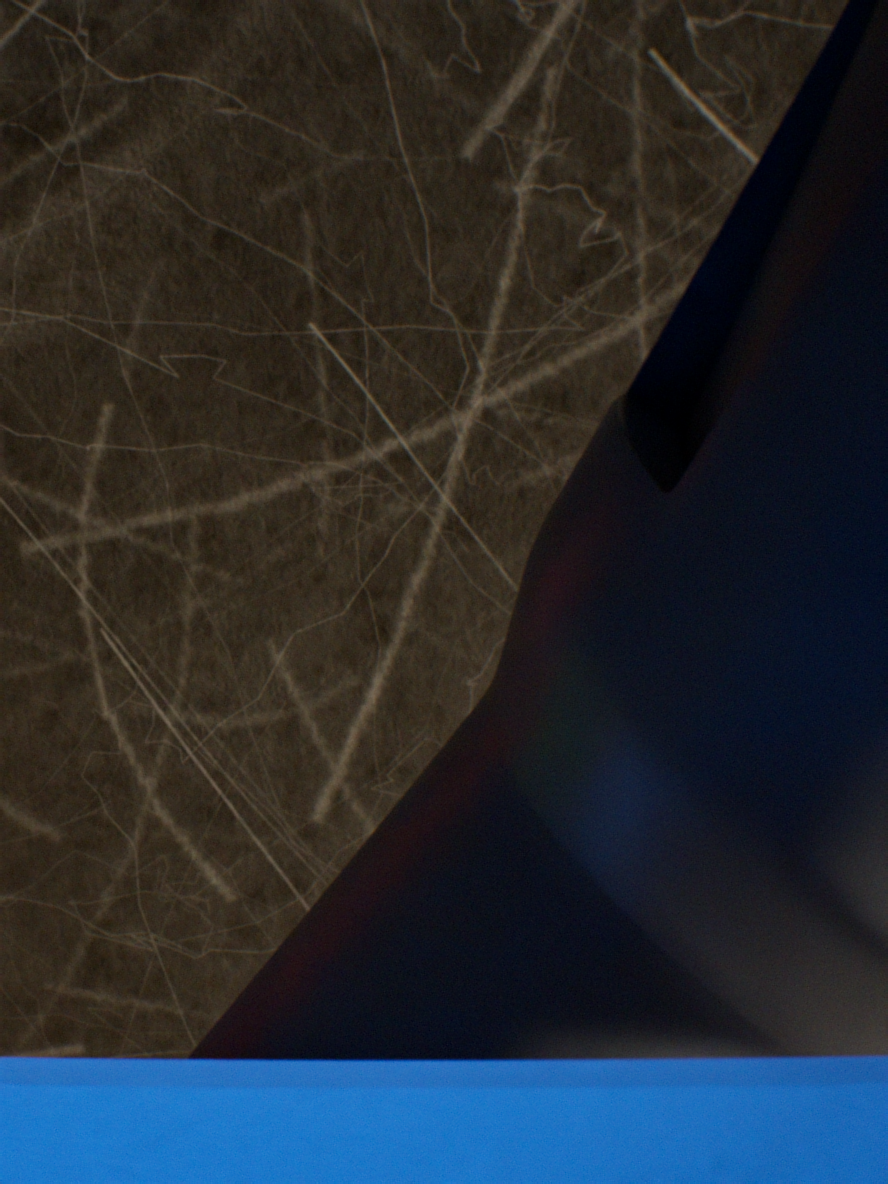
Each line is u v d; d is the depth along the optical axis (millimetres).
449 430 320
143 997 341
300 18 307
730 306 104
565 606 97
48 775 333
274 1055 104
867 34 97
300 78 309
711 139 310
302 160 311
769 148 102
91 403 320
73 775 333
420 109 310
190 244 315
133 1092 70
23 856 336
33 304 317
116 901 338
